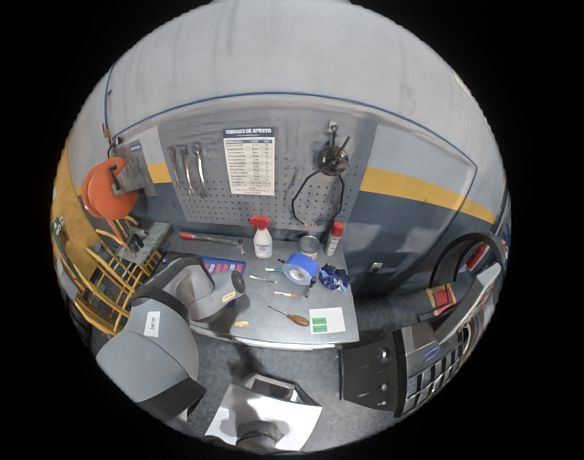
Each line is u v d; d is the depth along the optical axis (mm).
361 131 466
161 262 715
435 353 305
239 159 586
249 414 273
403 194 625
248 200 722
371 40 211
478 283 163
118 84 244
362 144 499
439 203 612
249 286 666
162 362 73
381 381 417
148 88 348
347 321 537
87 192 380
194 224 890
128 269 1154
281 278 705
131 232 749
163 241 848
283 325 535
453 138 358
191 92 407
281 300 620
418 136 428
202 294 298
